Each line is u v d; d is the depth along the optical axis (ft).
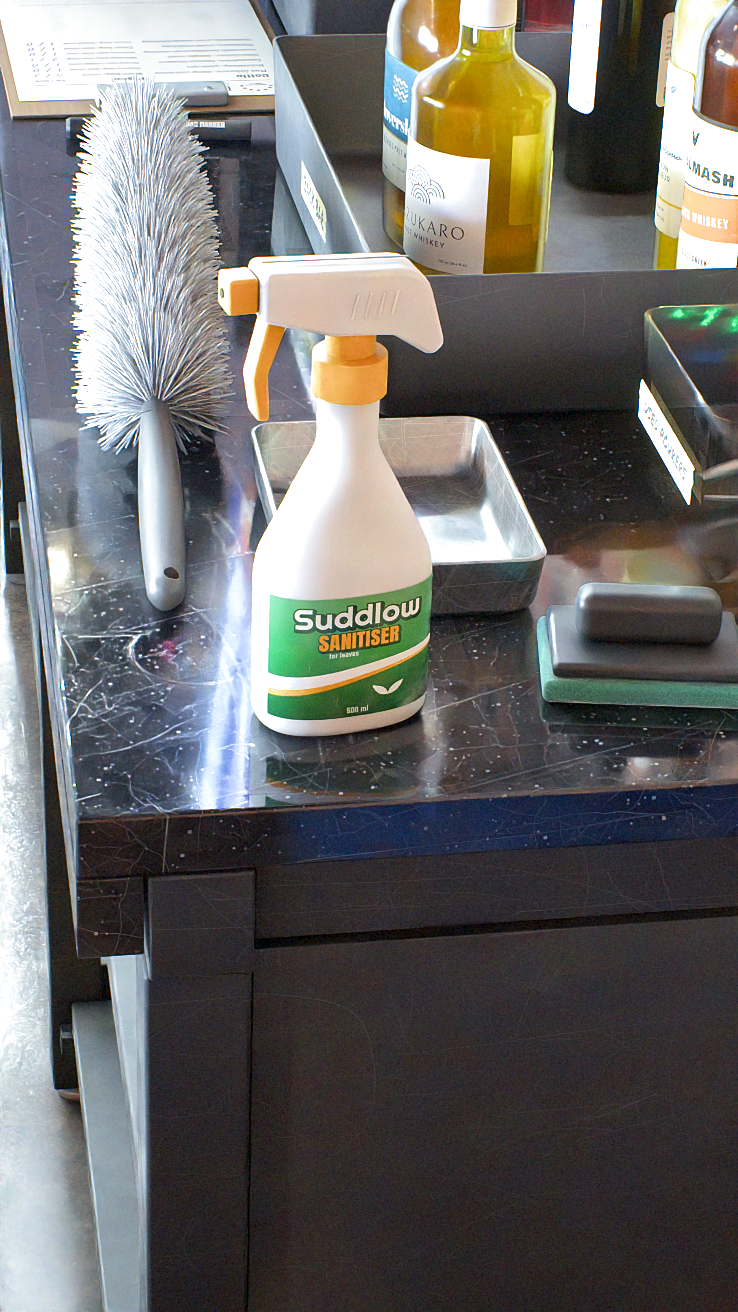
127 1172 7.695
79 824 3.755
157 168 5.108
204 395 4.797
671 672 4.062
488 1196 4.333
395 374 4.907
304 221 5.768
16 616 11.421
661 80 5.945
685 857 4.001
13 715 10.707
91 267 4.908
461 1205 4.333
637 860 3.989
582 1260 4.441
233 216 5.873
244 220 5.854
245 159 6.206
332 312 3.663
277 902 3.918
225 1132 4.101
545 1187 4.344
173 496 4.433
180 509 4.423
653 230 5.860
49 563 4.418
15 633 11.291
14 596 11.576
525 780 3.885
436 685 4.115
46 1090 8.664
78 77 6.662
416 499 4.648
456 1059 4.176
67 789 3.949
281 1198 4.261
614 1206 4.391
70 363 5.138
